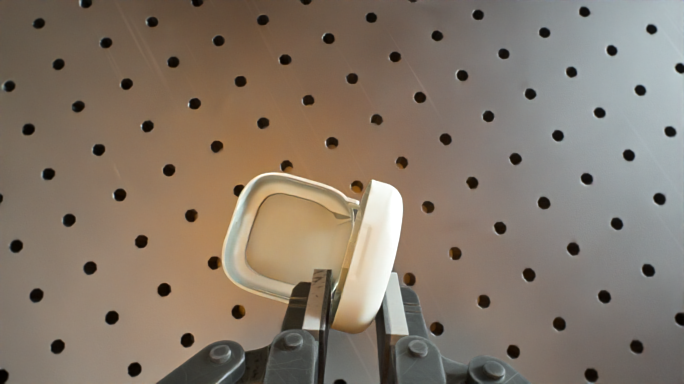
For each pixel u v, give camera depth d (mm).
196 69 191
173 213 179
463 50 196
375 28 197
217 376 92
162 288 178
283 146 185
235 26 195
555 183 185
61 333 169
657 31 200
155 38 193
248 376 99
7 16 193
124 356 168
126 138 184
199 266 175
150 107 187
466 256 178
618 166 187
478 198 183
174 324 170
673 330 175
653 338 174
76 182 180
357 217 167
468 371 97
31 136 183
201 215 179
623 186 185
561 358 171
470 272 177
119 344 169
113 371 167
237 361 97
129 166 182
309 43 195
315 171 183
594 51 197
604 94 193
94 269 182
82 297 172
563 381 170
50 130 184
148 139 184
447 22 198
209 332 170
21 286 172
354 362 169
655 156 188
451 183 184
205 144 185
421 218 181
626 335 174
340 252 174
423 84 192
